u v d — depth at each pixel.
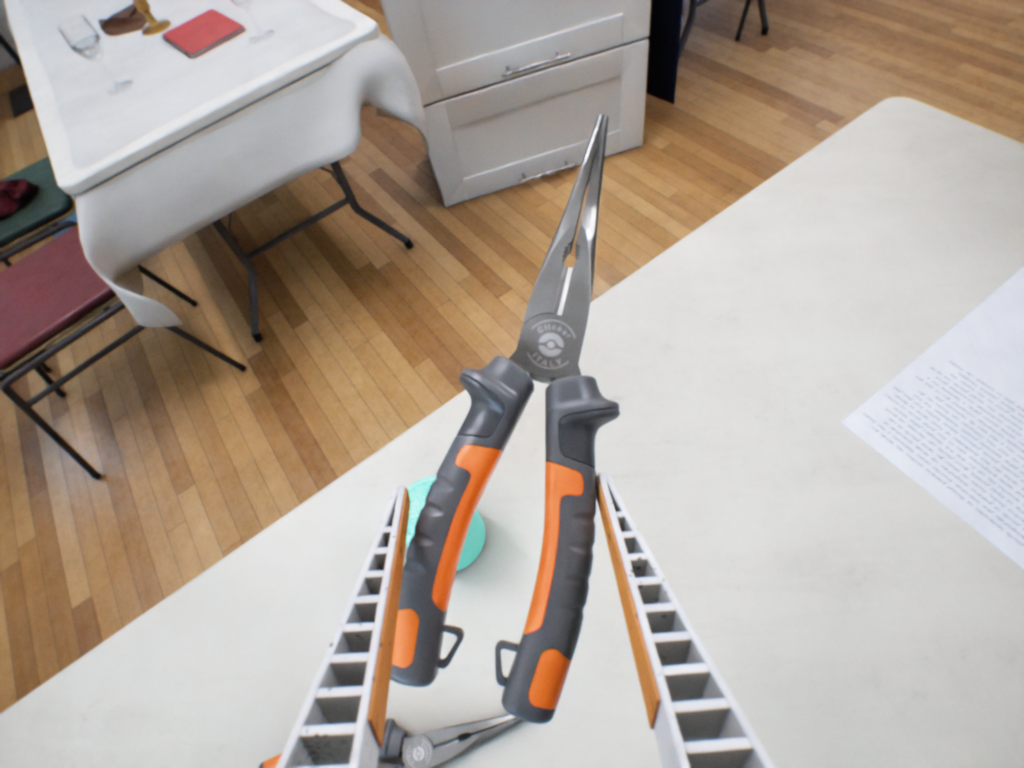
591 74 1.713
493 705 0.460
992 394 0.535
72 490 1.562
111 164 1.071
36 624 1.354
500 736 0.447
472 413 0.207
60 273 1.382
